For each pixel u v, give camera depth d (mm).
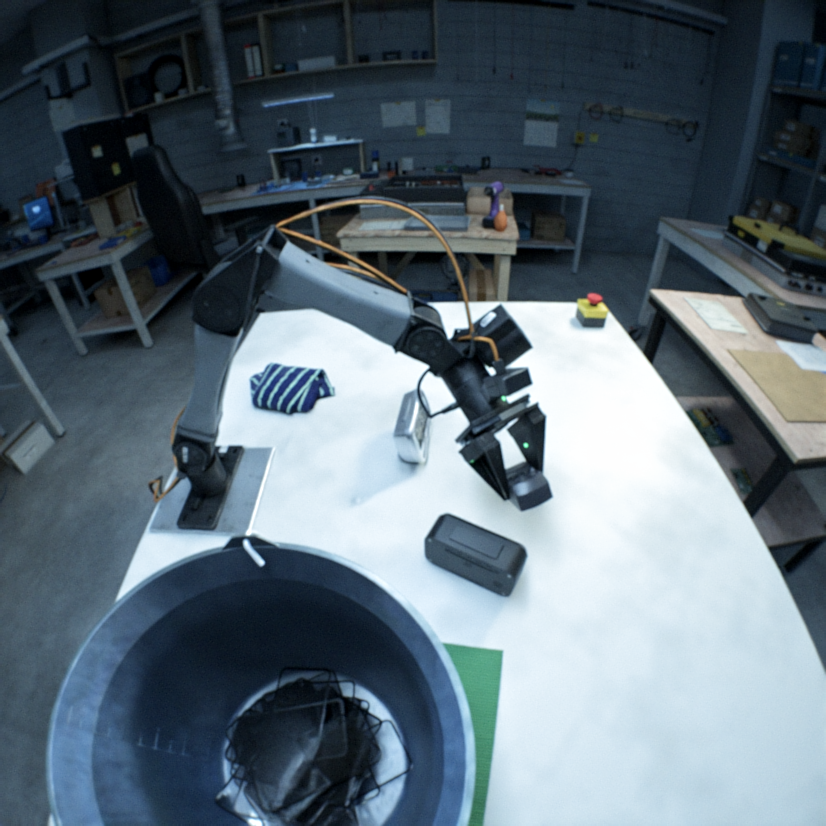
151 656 309
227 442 780
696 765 335
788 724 339
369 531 623
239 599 357
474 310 1151
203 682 365
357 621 352
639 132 3006
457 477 698
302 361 985
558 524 616
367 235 1709
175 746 310
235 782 336
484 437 510
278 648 416
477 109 2992
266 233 446
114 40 2222
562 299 2937
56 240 2908
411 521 635
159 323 2971
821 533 958
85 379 2428
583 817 317
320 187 2843
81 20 1876
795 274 1214
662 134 2987
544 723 404
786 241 1280
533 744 387
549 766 366
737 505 611
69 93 2279
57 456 1856
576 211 3588
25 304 3945
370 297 467
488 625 504
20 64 2175
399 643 312
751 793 291
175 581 319
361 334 1069
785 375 848
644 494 647
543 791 345
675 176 3244
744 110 2325
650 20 2289
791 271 1211
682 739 363
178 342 2696
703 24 2209
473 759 210
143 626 302
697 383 2134
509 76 2781
